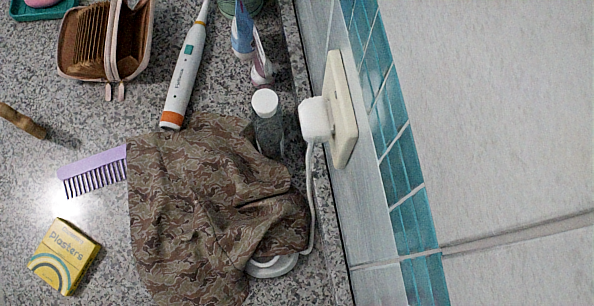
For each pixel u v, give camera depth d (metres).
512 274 0.145
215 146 0.688
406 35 0.214
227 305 0.637
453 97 0.173
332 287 0.608
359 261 0.490
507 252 0.147
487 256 0.164
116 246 0.665
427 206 0.229
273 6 0.758
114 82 0.727
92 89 0.724
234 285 0.629
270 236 0.628
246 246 0.613
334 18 0.389
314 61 0.575
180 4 0.760
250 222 0.630
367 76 0.309
